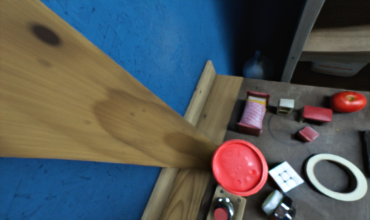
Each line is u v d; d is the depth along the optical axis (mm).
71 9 207
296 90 517
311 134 437
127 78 143
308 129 444
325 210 386
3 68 80
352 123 432
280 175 398
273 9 960
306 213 395
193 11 450
